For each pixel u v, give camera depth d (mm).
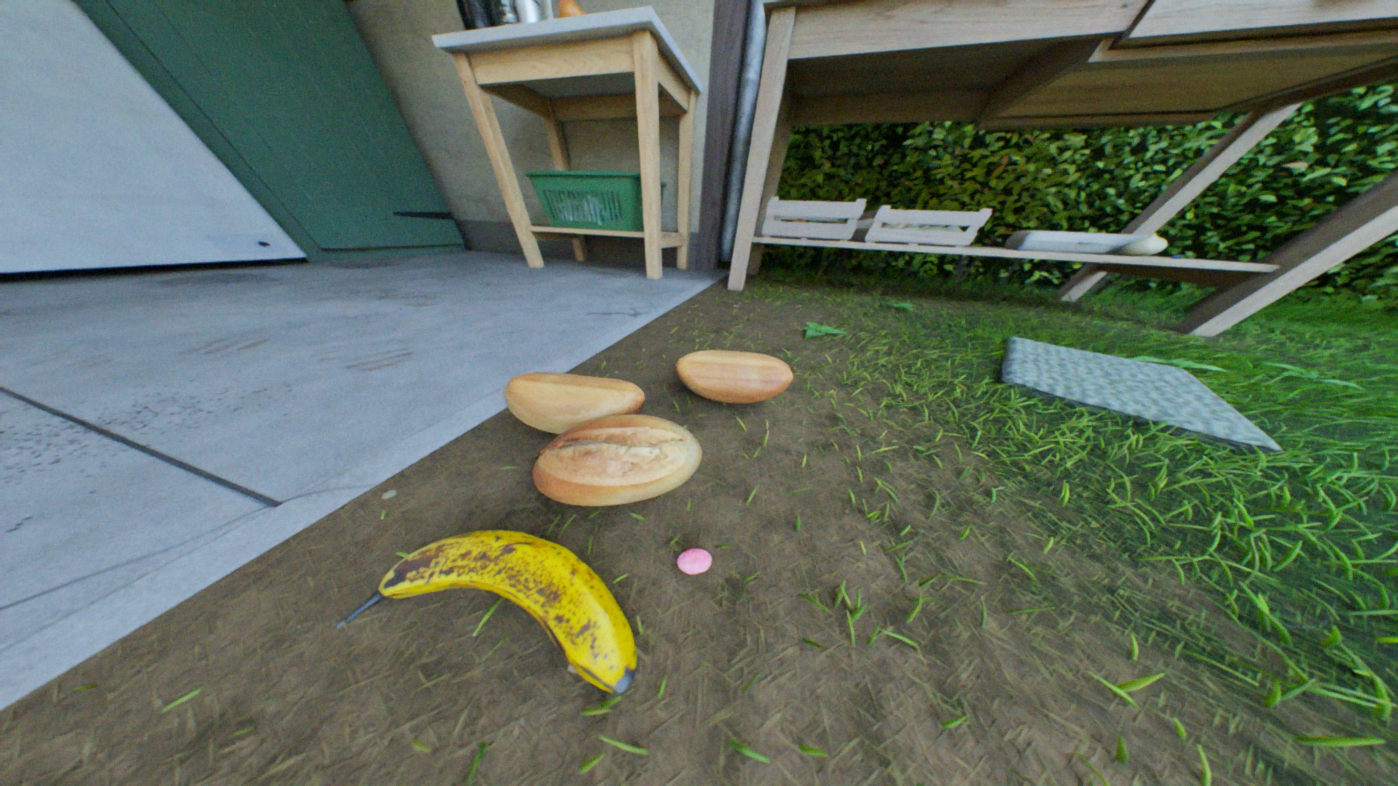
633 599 180
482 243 1797
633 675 140
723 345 578
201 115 898
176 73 847
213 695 138
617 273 1285
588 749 128
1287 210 1068
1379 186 762
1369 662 168
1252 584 205
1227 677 159
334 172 1178
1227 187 1052
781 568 201
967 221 818
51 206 715
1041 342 684
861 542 213
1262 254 1176
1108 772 129
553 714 137
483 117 955
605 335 577
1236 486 275
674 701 142
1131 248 812
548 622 149
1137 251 805
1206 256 1307
